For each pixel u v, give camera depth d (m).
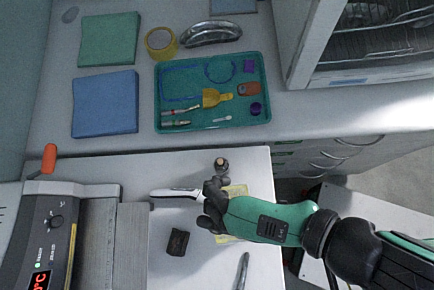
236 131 0.731
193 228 0.662
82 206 0.660
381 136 0.770
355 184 1.494
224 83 0.779
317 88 0.746
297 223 0.329
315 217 0.318
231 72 0.788
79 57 0.851
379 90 0.725
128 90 0.772
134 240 0.621
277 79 0.769
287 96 0.748
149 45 0.821
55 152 0.566
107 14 0.879
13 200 0.576
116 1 0.935
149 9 0.906
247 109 0.745
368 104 0.715
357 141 0.826
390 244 0.260
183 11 0.887
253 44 0.815
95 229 0.639
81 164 0.749
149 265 0.645
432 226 1.127
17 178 0.748
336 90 0.738
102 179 0.728
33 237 0.550
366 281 0.266
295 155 0.965
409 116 0.693
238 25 0.844
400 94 0.715
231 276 0.618
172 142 0.743
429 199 1.433
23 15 0.828
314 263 1.124
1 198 0.580
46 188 0.587
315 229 0.307
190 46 0.815
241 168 0.697
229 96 0.745
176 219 0.673
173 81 0.799
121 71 0.788
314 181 1.524
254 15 0.850
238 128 0.733
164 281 0.630
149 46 0.795
